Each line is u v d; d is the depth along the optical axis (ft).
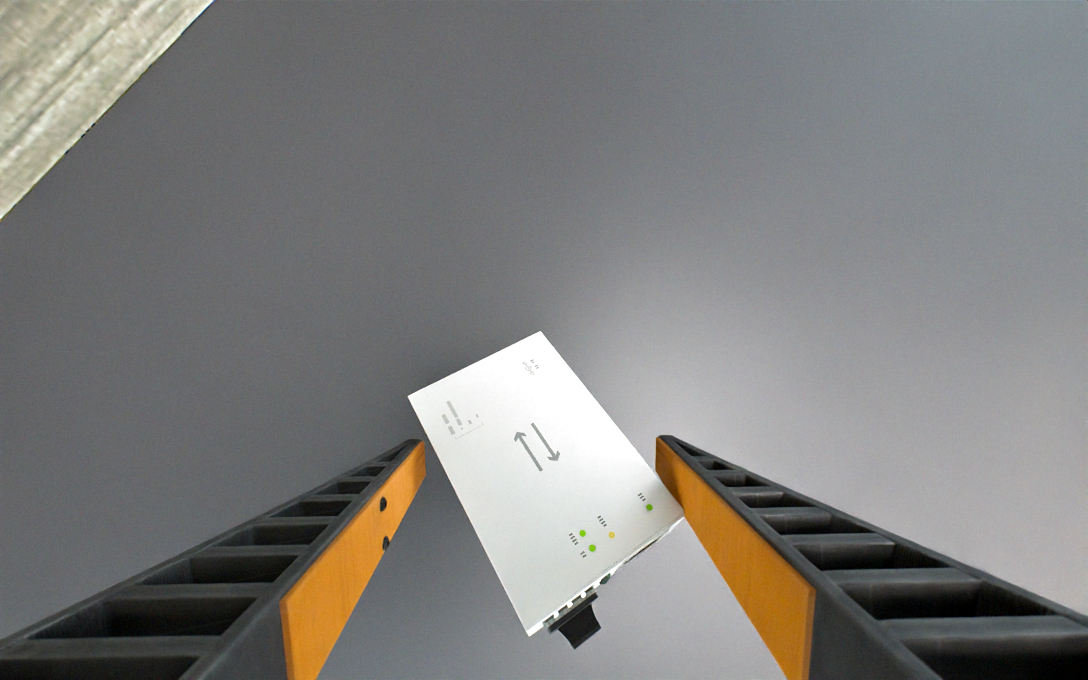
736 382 0.906
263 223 0.935
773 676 0.835
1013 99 1.000
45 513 0.853
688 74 0.995
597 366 0.906
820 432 0.896
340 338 0.906
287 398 0.888
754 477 0.319
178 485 0.863
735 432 0.893
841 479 0.884
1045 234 0.958
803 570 0.204
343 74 0.982
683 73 0.995
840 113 0.988
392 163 0.957
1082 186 0.974
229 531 0.248
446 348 0.906
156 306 0.908
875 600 0.196
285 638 0.193
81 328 0.900
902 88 0.999
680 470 0.362
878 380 0.911
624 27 1.008
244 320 0.907
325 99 0.974
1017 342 0.926
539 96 0.983
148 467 0.867
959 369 0.917
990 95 1.000
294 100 0.972
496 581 0.849
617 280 0.930
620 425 0.891
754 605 0.242
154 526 0.853
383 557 0.852
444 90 0.981
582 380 0.902
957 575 0.199
